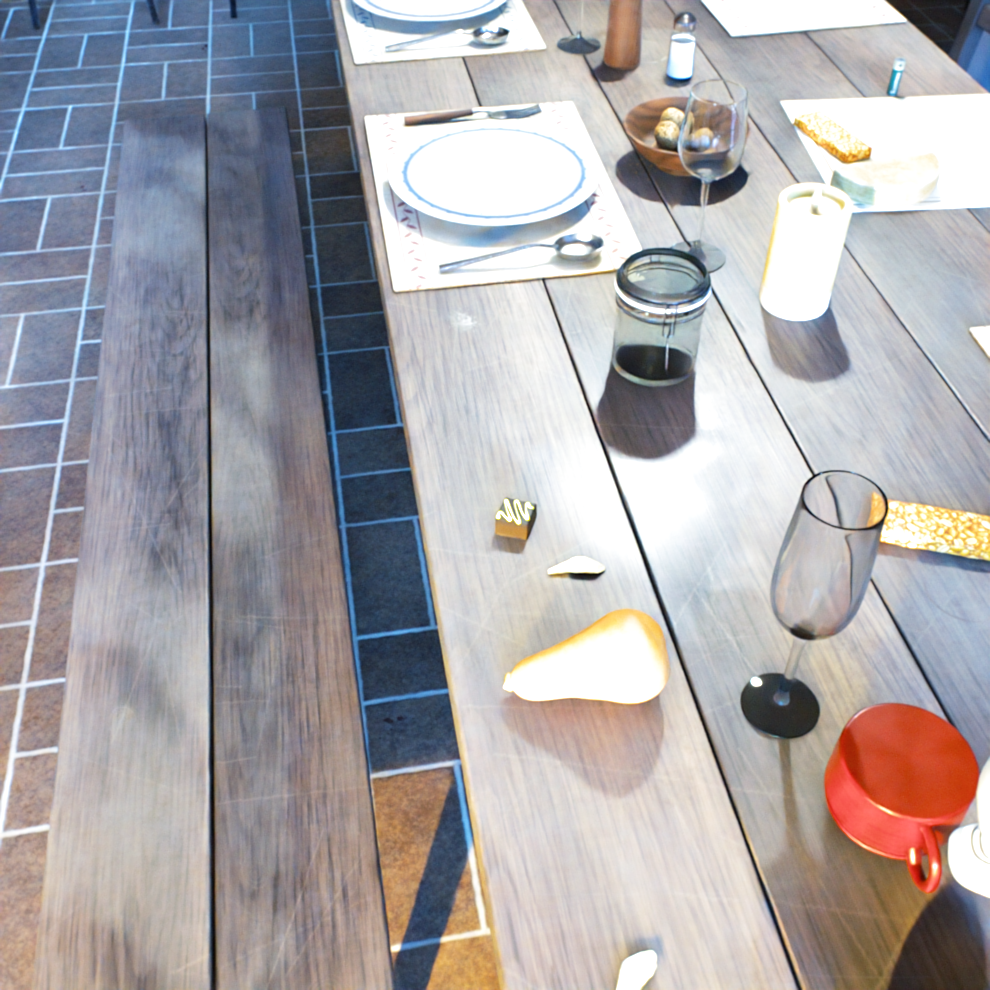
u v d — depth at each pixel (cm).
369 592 188.0
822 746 78.1
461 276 119.5
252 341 163.6
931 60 161.0
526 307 116.3
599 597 87.8
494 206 128.6
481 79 155.9
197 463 144.6
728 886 70.6
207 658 122.1
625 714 79.9
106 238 268.0
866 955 67.5
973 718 79.8
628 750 77.8
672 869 71.4
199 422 150.5
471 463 99.0
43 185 286.0
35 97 322.4
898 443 101.1
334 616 126.2
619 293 101.7
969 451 100.4
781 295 113.4
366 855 105.3
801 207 109.7
